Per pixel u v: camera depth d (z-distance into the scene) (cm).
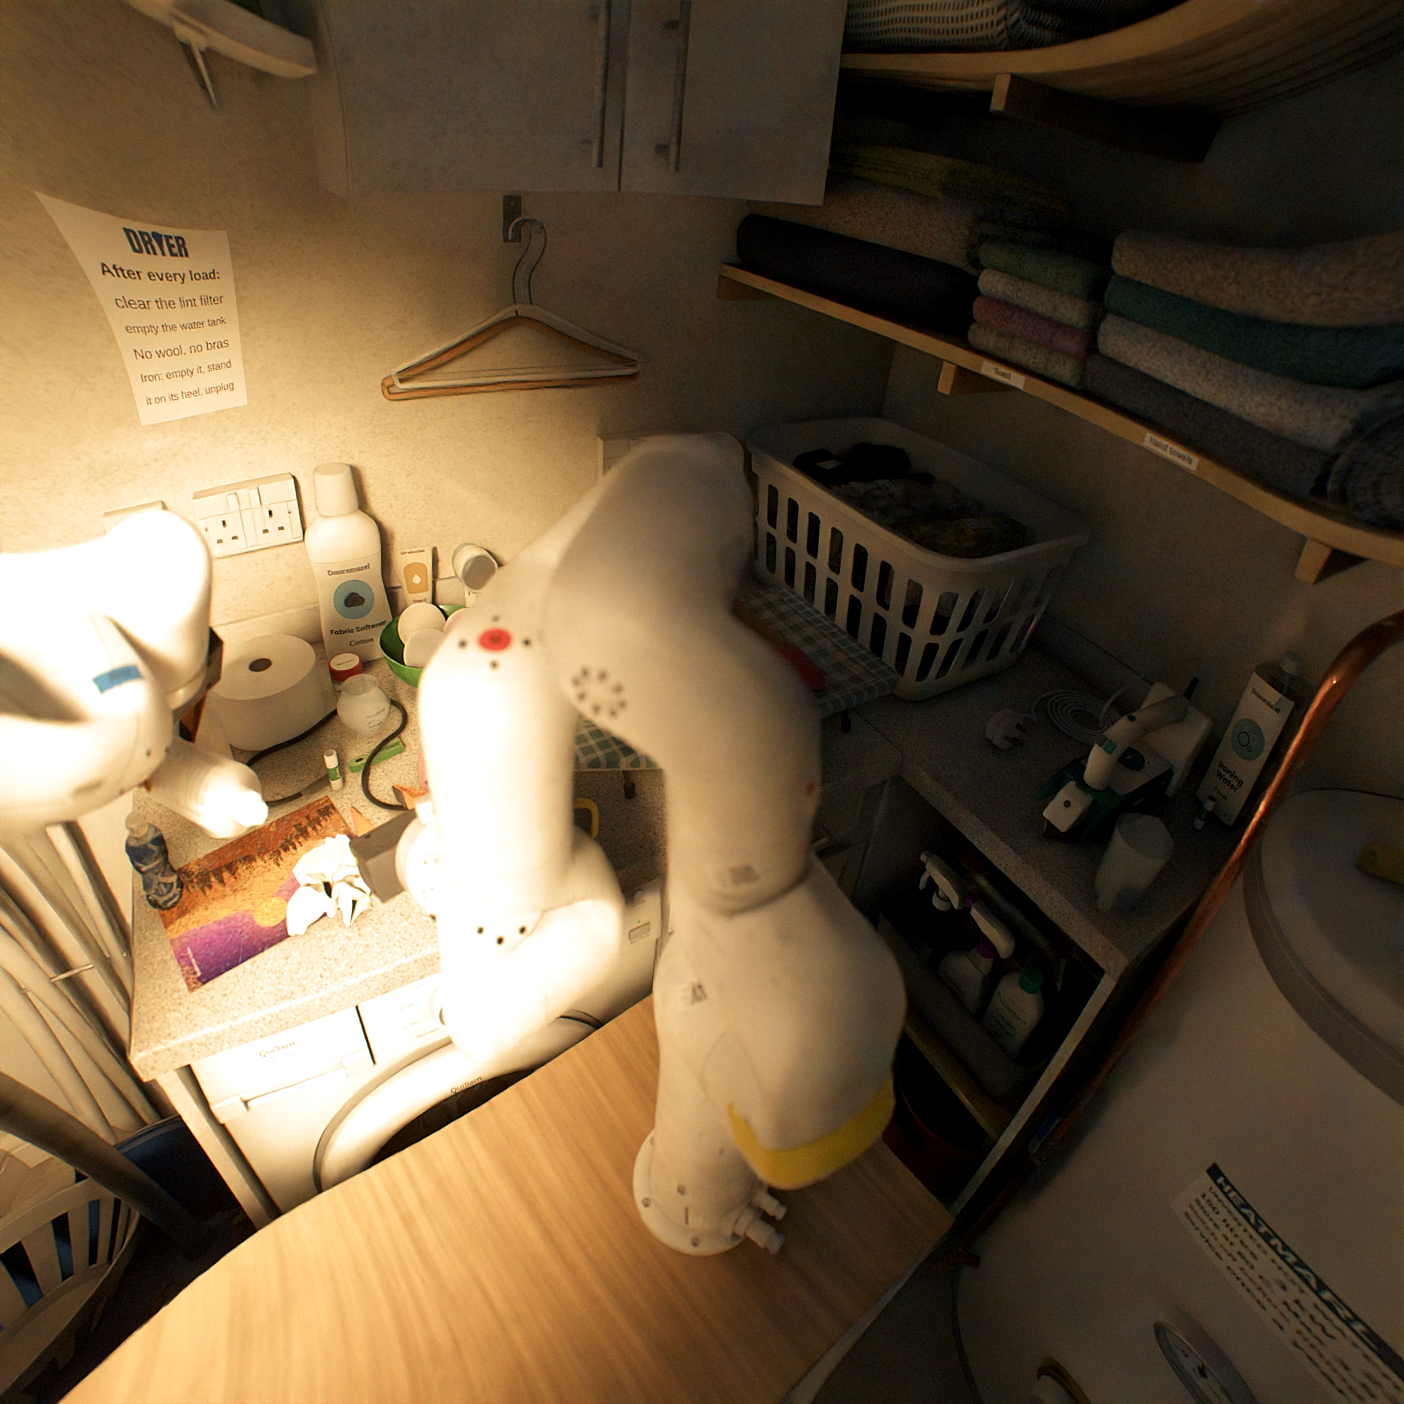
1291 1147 65.2
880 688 106.7
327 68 66.2
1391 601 87.8
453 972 53.0
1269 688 92.9
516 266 105.2
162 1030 65.4
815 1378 96.0
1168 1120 78.4
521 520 127.7
